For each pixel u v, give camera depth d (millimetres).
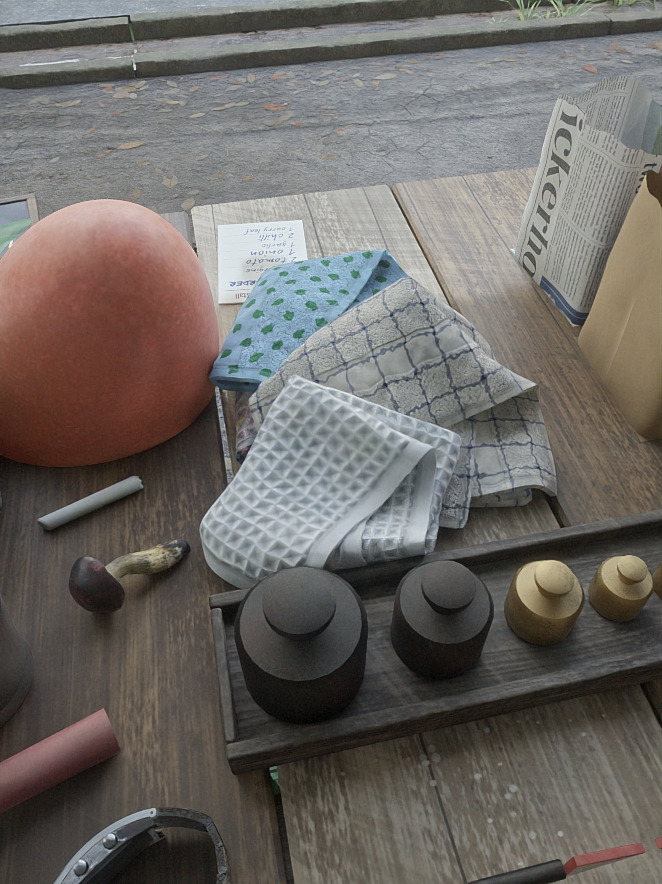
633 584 366
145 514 438
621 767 343
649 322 440
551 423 486
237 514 396
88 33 2915
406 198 671
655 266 426
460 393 439
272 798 336
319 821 328
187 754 347
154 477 457
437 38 2871
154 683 370
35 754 324
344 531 382
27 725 356
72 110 2564
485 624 337
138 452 469
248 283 585
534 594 357
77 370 414
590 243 506
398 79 2729
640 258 439
